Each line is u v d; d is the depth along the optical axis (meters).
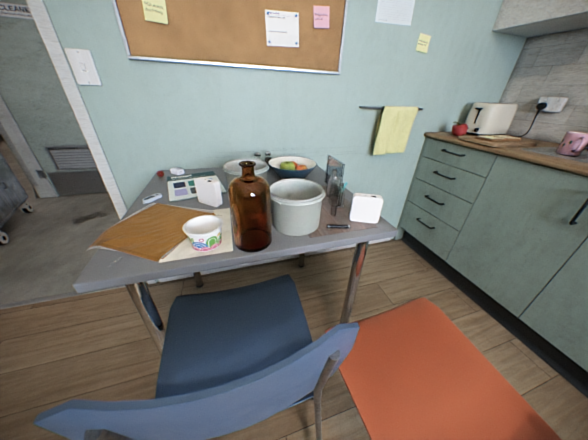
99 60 0.830
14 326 1.094
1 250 1.570
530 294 1.030
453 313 1.268
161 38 0.845
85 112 0.883
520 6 1.128
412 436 0.475
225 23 0.881
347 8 0.993
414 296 1.364
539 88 1.324
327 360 0.333
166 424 0.271
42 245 1.636
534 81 1.341
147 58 0.856
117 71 0.860
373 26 1.061
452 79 1.332
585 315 0.869
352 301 0.876
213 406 0.263
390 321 0.710
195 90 0.967
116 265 0.493
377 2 1.018
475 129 1.364
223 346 0.627
